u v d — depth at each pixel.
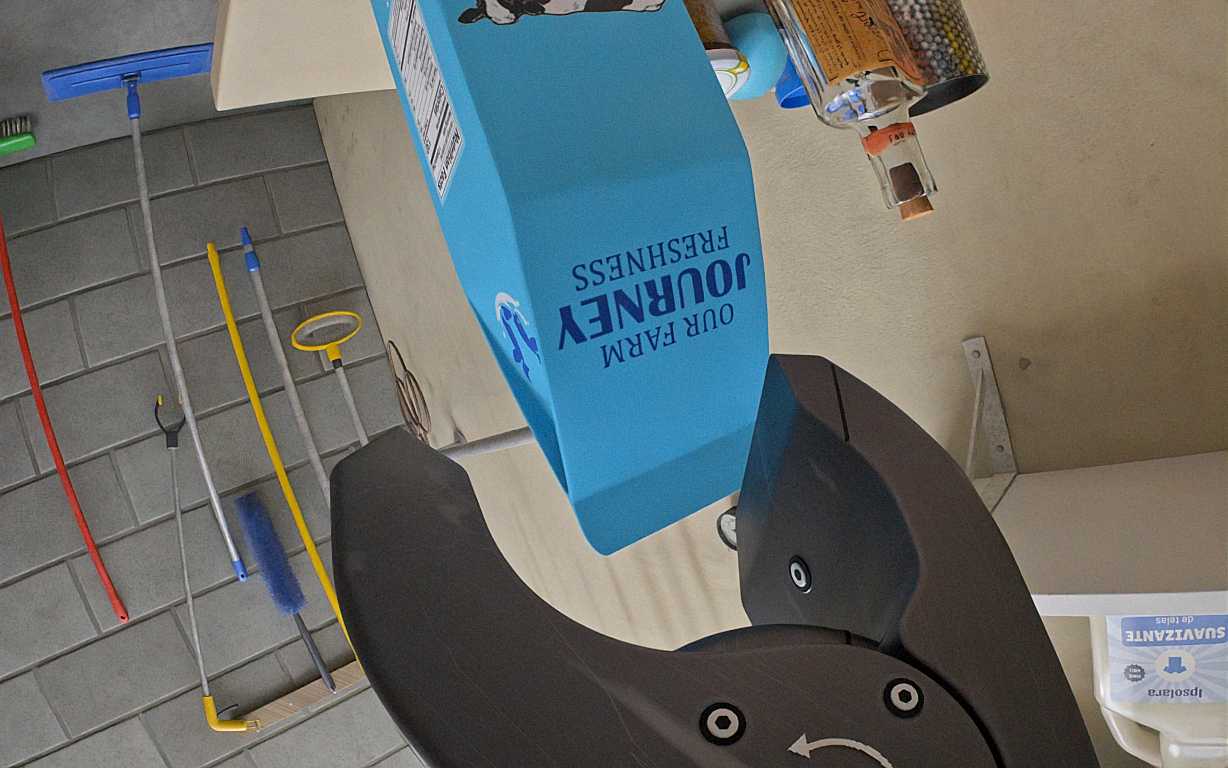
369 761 1.497
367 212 1.537
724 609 0.958
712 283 0.188
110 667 1.149
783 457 0.127
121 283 1.289
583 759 0.062
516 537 1.456
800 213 0.639
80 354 1.211
